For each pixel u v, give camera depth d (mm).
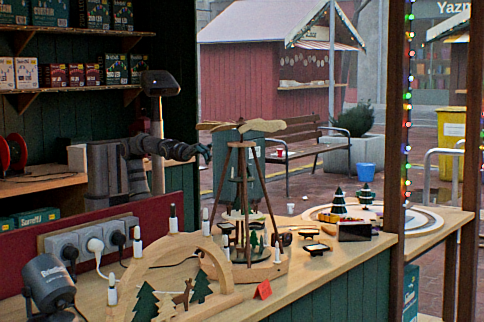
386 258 2229
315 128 8465
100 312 1536
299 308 1756
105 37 3990
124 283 1309
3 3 3203
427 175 5054
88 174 2557
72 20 3777
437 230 2638
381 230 2573
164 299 1394
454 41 11011
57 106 3740
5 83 3241
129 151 2456
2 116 3453
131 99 4115
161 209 2076
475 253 3040
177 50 3997
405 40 2139
